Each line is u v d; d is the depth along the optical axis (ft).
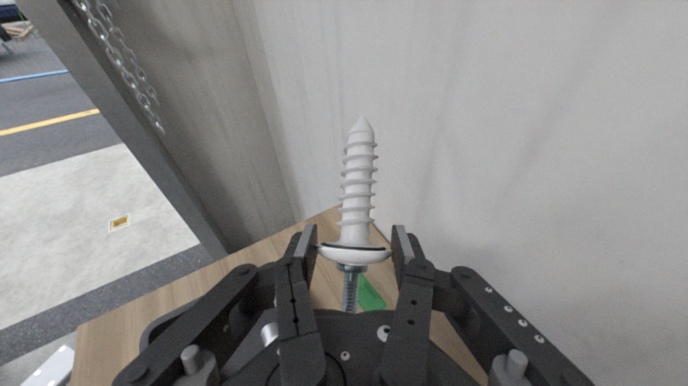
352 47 1.130
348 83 1.279
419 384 0.215
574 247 0.645
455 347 1.172
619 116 0.480
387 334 0.286
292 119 2.417
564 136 0.569
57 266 4.798
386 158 1.248
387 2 0.857
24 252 5.035
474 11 0.630
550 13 0.508
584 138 0.539
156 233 5.269
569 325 0.743
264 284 0.384
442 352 0.274
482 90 0.691
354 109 1.330
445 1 0.683
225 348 0.332
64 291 4.452
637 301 0.573
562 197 0.623
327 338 0.286
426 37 0.779
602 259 0.600
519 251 0.792
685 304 0.504
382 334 0.286
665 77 0.416
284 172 3.991
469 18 0.647
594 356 0.714
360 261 0.460
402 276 0.440
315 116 1.860
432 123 0.896
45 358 3.745
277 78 2.313
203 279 1.437
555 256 0.698
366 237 0.513
